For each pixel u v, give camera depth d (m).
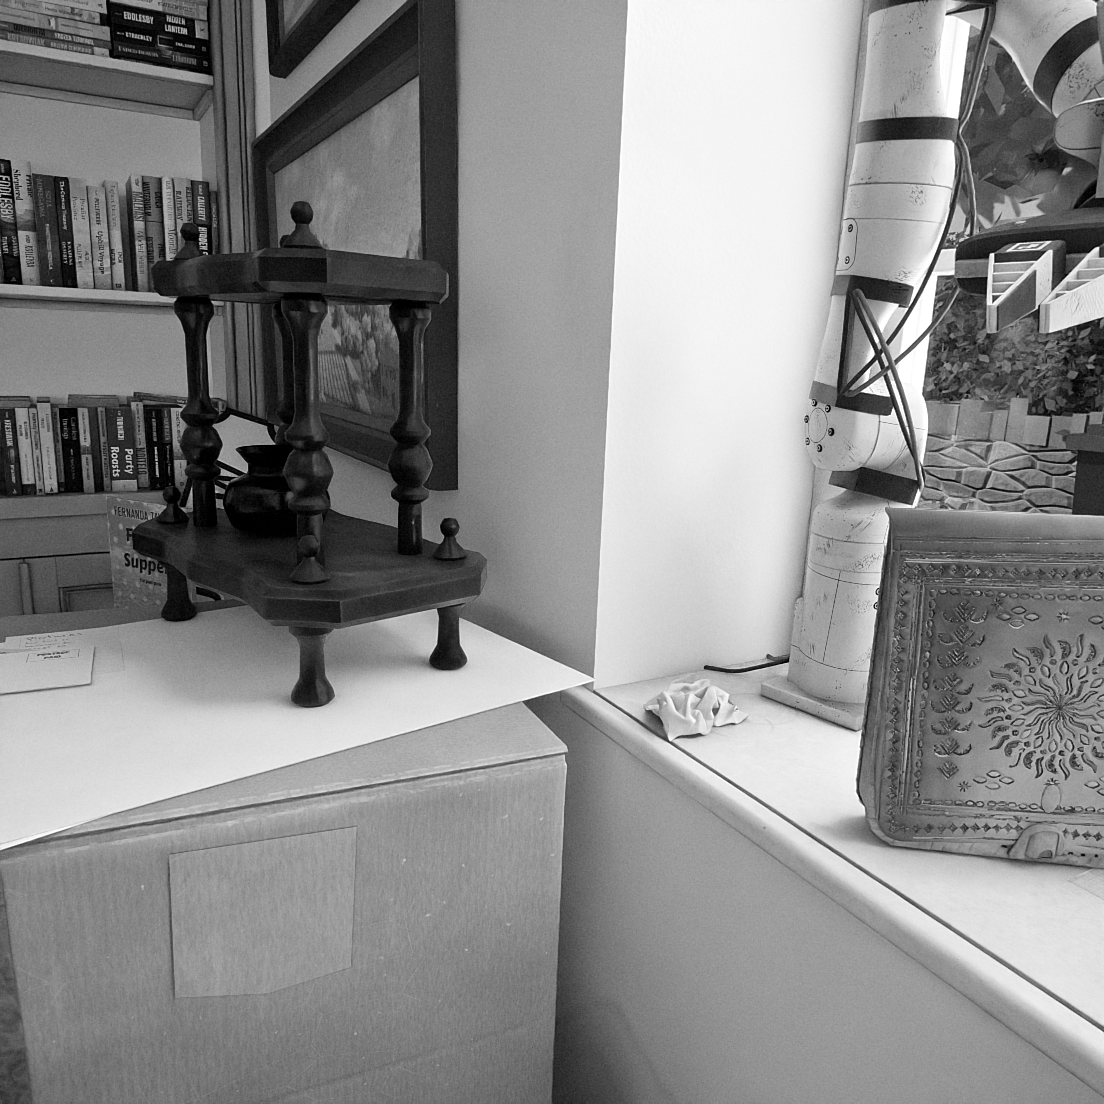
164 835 0.600
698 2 0.858
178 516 0.970
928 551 0.626
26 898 0.573
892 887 0.631
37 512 2.013
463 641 0.961
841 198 0.998
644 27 0.836
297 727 0.733
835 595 0.905
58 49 1.859
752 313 0.972
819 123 0.960
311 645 0.765
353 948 0.680
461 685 0.836
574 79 0.913
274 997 0.661
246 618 1.012
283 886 0.643
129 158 2.205
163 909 0.611
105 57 1.902
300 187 1.797
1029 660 0.631
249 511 0.903
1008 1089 0.563
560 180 0.953
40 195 1.912
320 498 0.781
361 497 1.679
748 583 1.057
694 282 0.926
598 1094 1.042
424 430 0.837
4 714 0.736
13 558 2.030
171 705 0.767
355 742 0.709
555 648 1.048
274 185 1.982
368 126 1.407
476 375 1.181
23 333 2.176
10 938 0.574
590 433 0.941
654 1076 0.931
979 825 0.663
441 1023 0.729
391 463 0.841
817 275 1.006
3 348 2.163
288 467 0.767
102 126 2.163
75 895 0.585
